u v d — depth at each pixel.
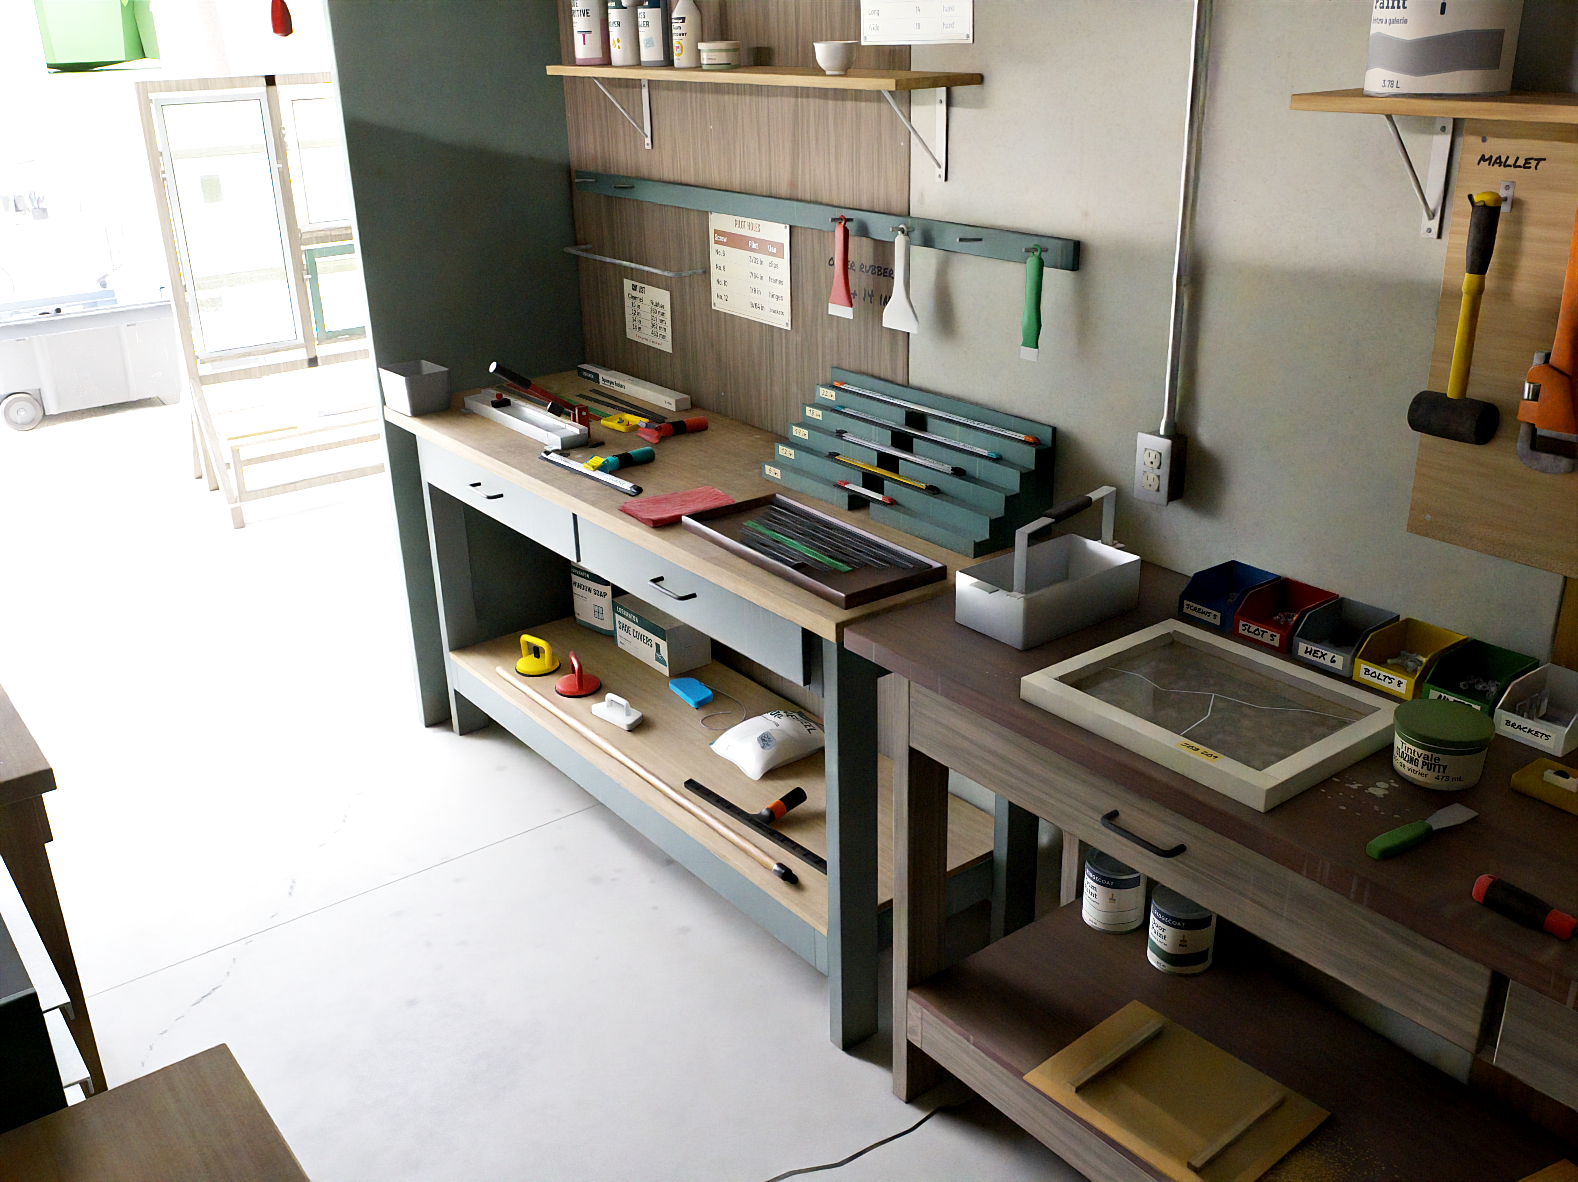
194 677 4.269
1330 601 2.162
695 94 3.203
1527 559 1.939
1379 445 2.086
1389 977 1.634
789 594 2.385
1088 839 1.976
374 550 5.236
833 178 2.901
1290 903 1.721
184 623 4.650
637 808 3.121
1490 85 1.708
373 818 3.501
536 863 3.300
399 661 4.340
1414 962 1.602
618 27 3.128
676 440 3.238
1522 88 1.805
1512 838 1.654
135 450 6.517
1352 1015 2.384
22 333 6.164
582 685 3.513
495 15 3.486
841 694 2.411
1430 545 2.061
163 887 3.245
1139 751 1.855
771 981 2.883
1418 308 1.987
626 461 3.040
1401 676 1.977
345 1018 2.808
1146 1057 2.278
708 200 3.232
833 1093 2.584
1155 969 2.489
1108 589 2.238
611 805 3.223
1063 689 1.964
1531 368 1.825
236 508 5.463
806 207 2.962
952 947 2.972
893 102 2.530
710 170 3.230
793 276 3.086
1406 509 2.077
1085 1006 2.402
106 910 3.166
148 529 5.510
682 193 3.307
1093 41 2.310
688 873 3.247
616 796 3.191
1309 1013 2.372
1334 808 1.724
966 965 2.512
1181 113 2.212
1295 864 1.660
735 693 3.519
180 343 5.420
